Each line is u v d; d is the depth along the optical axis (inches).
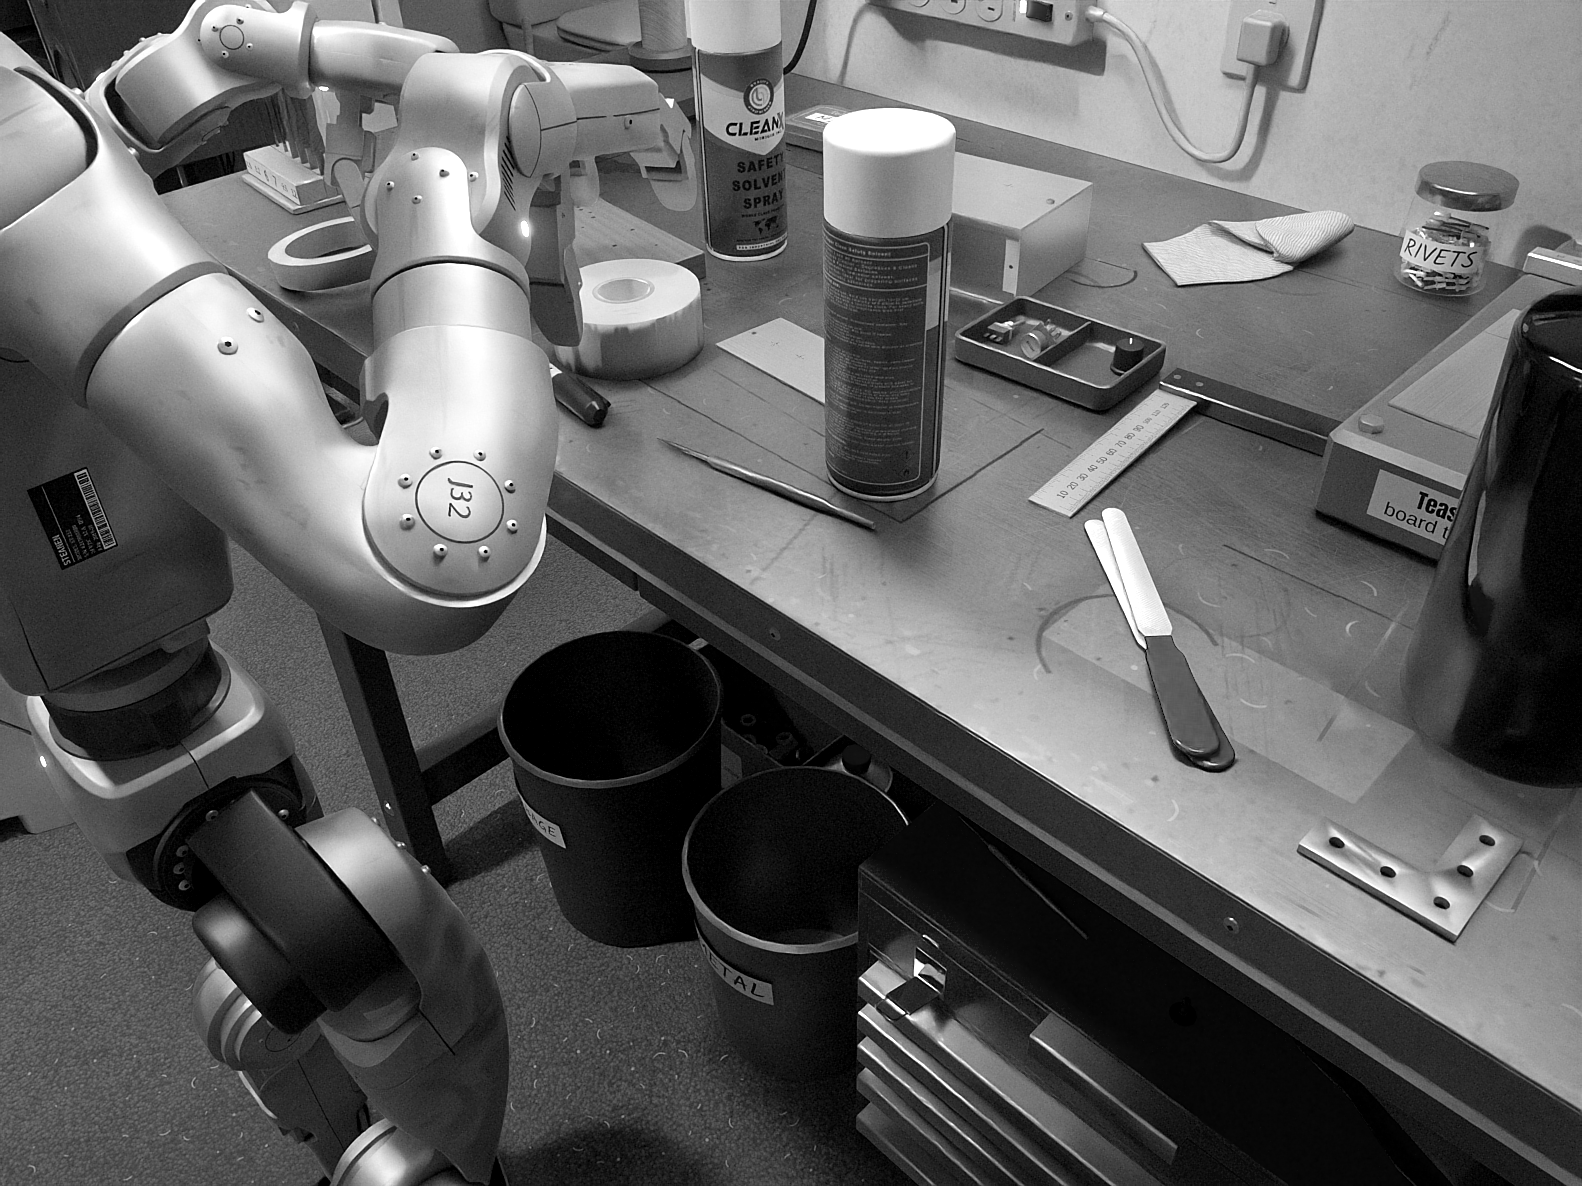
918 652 22.29
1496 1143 20.13
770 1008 48.63
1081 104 42.19
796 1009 48.31
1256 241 34.83
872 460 25.37
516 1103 51.81
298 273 34.33
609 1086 52.31
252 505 15.90
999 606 23.24
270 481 15.87
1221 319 32.17
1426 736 20.28
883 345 23.76
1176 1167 34.40
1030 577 23.90
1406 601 23.01
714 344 31.85
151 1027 55.05
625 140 22.66
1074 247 34.60
